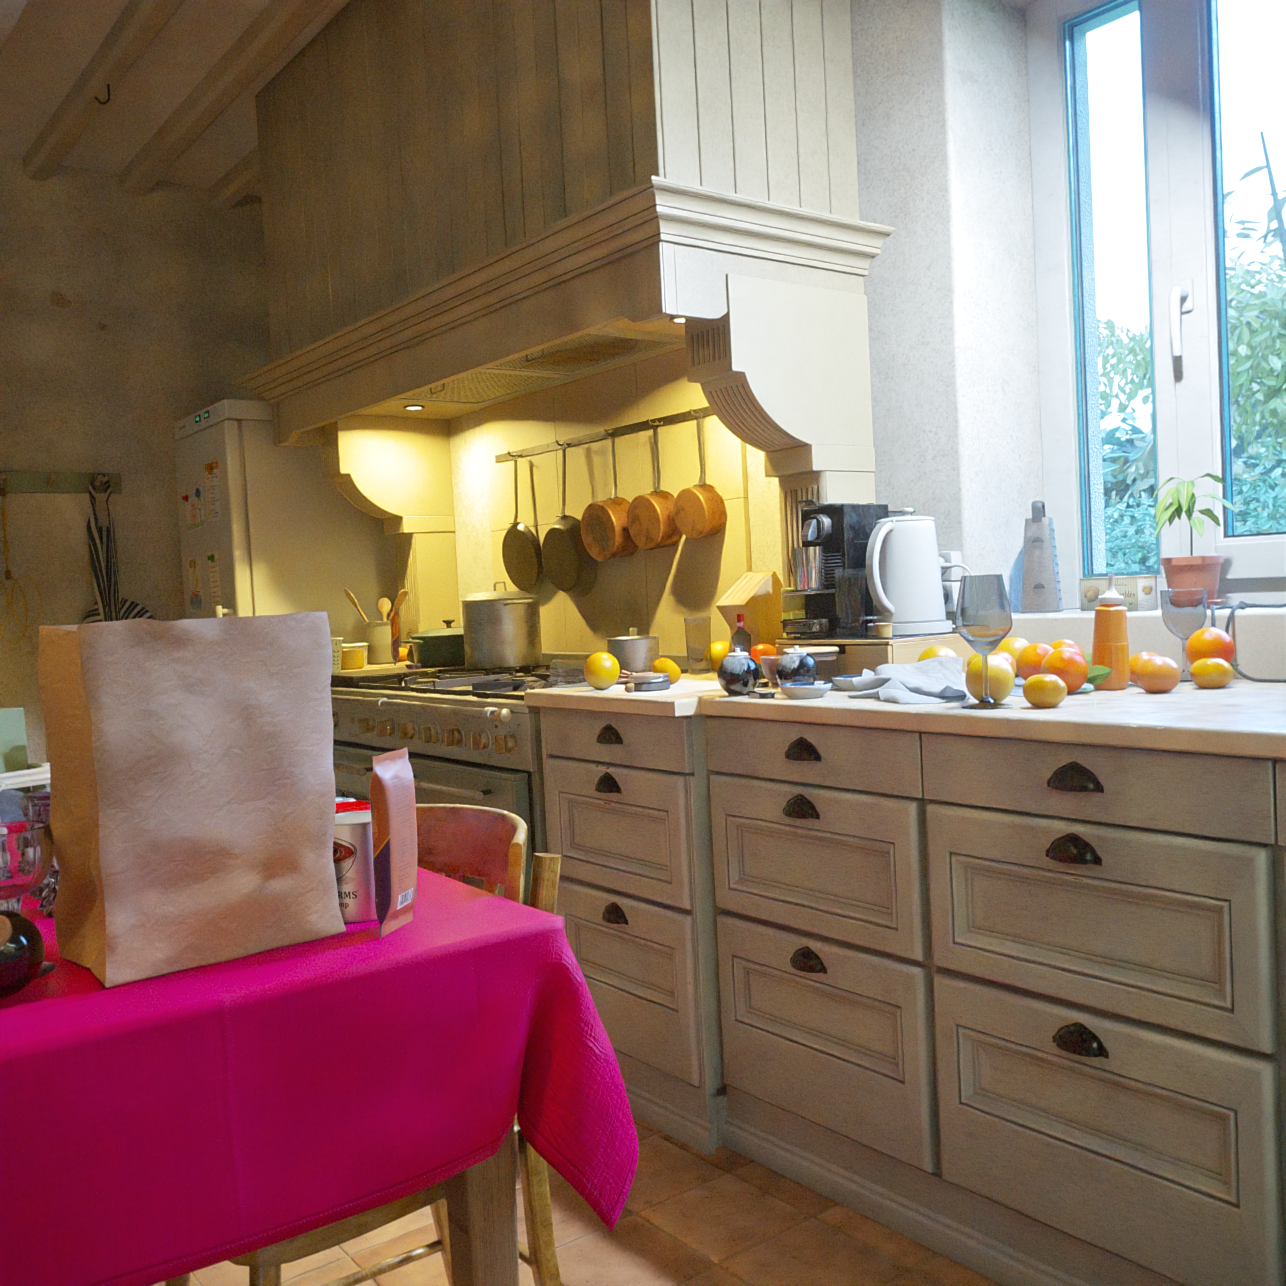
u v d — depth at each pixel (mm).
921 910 1979
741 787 2294
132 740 1187
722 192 2418
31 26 3562
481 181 2994
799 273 2690
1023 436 2768
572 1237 2099
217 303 5023
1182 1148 1653
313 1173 1172
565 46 2679
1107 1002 1709
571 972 1329
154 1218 1088
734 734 2315
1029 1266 1859
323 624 1321
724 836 2343
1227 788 1563
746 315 2583
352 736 3537
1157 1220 1670
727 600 2901
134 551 4825
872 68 2759
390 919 1319
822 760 2135
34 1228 1032
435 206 3182
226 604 4360
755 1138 2342
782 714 2178
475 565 4326
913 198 2691
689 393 3308
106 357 4759
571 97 2674
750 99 2602
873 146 2771
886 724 1985
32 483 4584
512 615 3570
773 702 2198
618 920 2531
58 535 4655
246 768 1262
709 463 3261
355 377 3624
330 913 1331
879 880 2058
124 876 1187
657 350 3276
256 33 3586
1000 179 2714
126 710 1186
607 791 2524
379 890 1304
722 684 2330
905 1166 2054
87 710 1177
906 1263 1972
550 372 3535
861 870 2089
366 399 3574
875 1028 2087
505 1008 1288
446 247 3150
